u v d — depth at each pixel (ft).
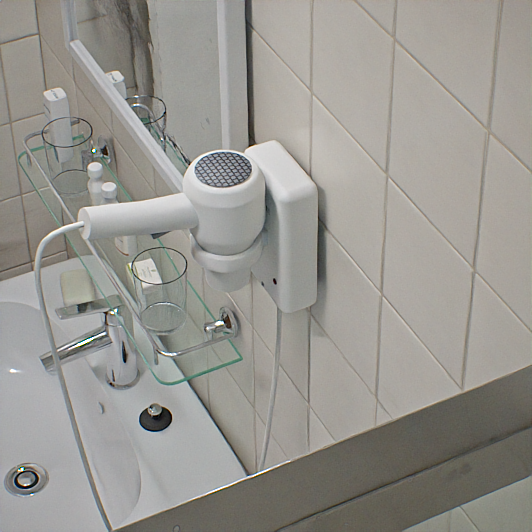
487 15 4.021
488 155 4.246
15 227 8.934
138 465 7.219
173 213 5.228
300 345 6.072
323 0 4.898
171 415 7.400
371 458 2.392
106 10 6.624
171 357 6.418
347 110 4.990
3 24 8.091
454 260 4.631
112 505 7.568
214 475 7.140
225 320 6.642
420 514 2.441
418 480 2.382
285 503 2.327
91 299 7.941
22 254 9.078
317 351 5.923
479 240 4.448
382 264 5.127
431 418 2.453
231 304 6.696
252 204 5.251
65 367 8.009
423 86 4.466
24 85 8.379
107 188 7.010
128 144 7.358
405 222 4.858
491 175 4.265
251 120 5.795
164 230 5.251
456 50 4.226
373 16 4.617
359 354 5.546
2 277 9.113
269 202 5.386
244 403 6.970
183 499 7.035
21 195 8.822
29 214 8.925
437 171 4.552
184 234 7.007
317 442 6.246
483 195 4.347
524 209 4.160
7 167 8.654
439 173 4.544
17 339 8.168
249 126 5.834
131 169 7.442
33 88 8.418
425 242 4.772
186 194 5.266
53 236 5.092
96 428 7.807
